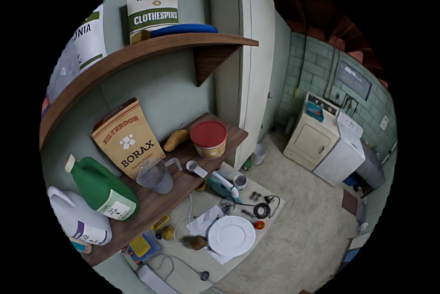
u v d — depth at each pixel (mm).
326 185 1288
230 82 458
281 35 813
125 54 63
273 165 1744
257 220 540
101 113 199
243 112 556
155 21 140
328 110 1219
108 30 76
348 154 828
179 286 200
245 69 390
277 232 999
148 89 300
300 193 1328
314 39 796
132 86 250
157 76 300
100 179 146
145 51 78
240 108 515
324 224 828
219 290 429
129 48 62
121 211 182
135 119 246
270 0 203
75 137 131
